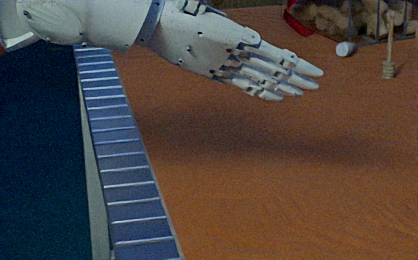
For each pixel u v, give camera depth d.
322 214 0.927
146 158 1.083
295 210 0.937
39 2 0.765
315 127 1.172
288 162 1.061
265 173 1.032
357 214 0.925
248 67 0.863
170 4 0.815
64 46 4.481
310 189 0.987
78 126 3.366
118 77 1.405
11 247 2.457
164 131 1.170
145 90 1.339
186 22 0.809
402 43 1.560
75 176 2.915
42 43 4.547
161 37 0.827
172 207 0.951
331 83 1.351
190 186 1.002
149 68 1.449
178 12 0.810
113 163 1.072
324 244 0.864
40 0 0.763
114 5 0.783
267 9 1.836
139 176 1.033
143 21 0.793
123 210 0.948
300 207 0.944
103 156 1.097
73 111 3.531
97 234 1.921
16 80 3.946
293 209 0.940
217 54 0.837
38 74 4.026
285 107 1.251
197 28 0.811
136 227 0.910
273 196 0.971
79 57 1.530
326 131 1.157
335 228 0.896
